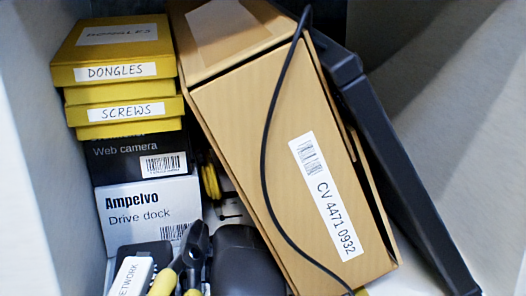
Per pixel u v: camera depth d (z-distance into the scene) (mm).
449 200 466
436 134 474
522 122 359
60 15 403
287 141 322
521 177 367
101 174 438
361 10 613
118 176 442
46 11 355
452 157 452
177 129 391
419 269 460
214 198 500
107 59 347
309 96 311
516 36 355
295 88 307
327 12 749
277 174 332
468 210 438
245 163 323
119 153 432
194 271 405
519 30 351
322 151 331
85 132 376
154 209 459
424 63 480
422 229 364
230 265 380
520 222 374
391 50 545
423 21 474
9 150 256
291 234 357
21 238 279
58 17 394
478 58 399
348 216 361
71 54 361
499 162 389
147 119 382
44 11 349
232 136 312
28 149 270
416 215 356
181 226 474
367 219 366
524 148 360
